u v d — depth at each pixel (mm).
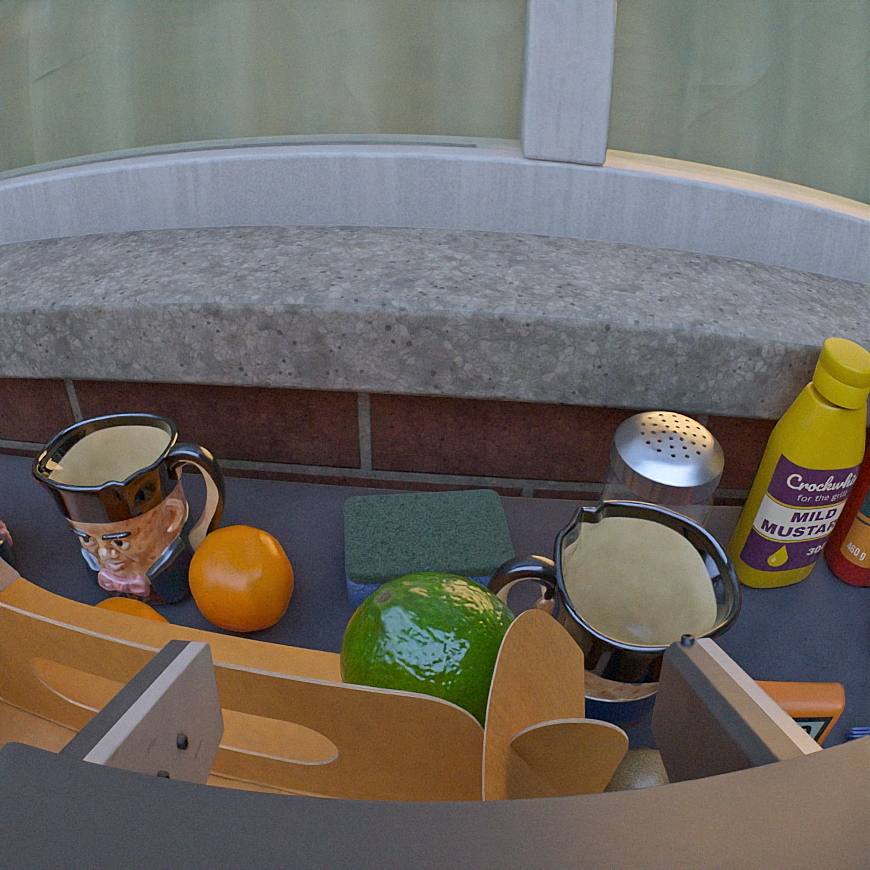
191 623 385
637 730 333
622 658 273
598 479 484
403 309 368
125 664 153
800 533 374
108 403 476
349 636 185
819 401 335
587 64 378
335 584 415
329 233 448
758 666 360
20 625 154
